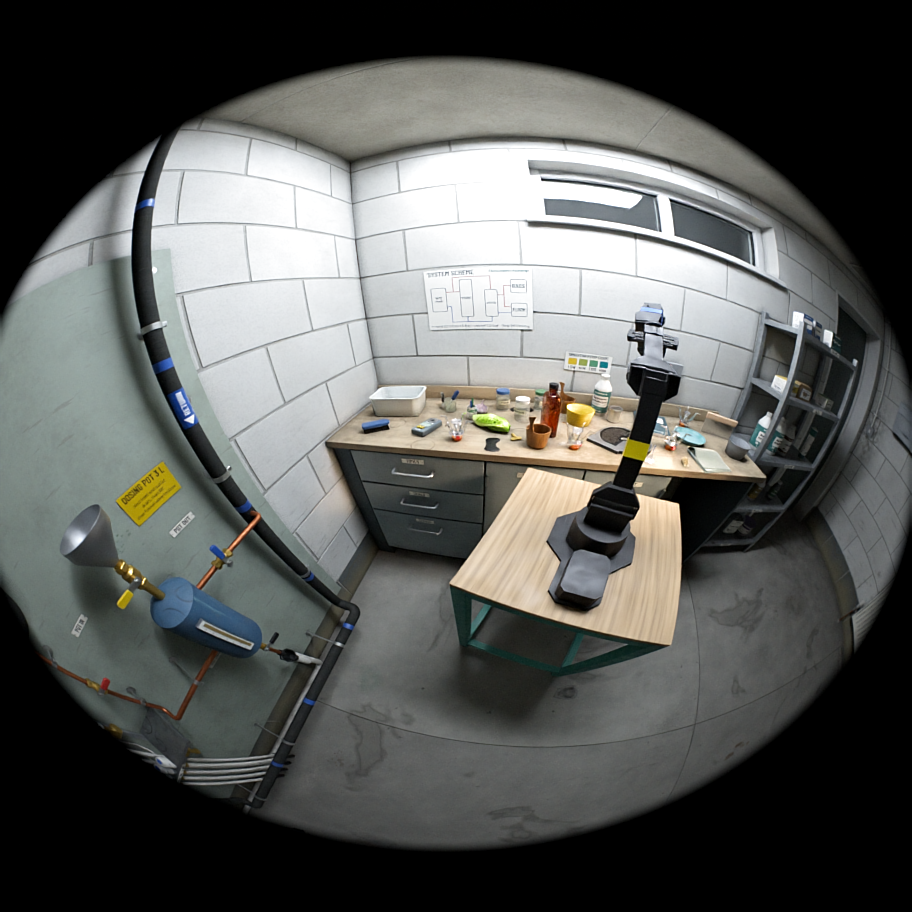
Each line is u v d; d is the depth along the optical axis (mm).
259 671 562
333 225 711
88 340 175
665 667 692
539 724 604
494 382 1208
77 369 172
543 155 441
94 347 194
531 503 700
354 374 1136
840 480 662
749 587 876
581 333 962
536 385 1167
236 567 595
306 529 937
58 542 131
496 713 687
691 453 770
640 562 494
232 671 458
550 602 452
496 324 1029
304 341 806
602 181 513
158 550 373
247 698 453
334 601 952
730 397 884
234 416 607
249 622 465
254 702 470
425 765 442
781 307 476
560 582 456
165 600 284
